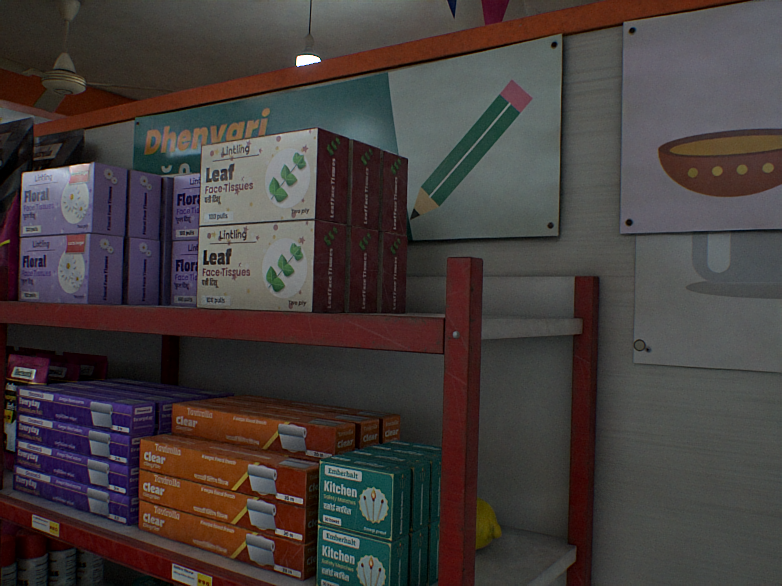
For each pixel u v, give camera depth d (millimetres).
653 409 973
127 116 1624
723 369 925
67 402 1117
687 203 943
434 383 1159
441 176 1151
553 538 1027
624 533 990
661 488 964
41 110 4658
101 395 1122
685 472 948
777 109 886
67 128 1758
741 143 908
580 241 1037
